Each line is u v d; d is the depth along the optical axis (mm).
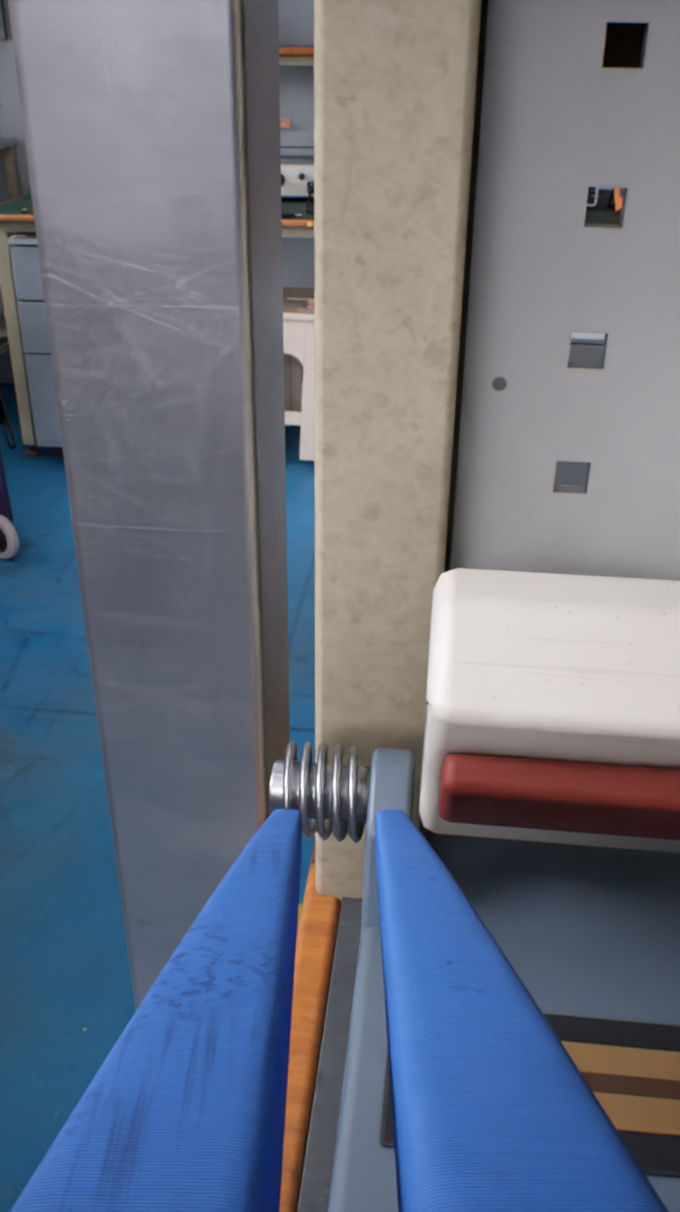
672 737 192
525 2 247
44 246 278
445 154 243
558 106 258
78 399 299
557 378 291
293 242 3345
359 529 293
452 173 244
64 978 1382
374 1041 250
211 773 361
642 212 267
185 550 319
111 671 345
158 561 322
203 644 335
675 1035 250
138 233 274
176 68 253
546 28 250
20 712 1921
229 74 252
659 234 270
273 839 151
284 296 2951
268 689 354
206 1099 95
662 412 293
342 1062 305
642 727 192
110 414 300
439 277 257
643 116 256
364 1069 243
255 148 273
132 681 346
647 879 298
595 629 200
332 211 252
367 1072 242
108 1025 1317
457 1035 104
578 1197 83
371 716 324
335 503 290
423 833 315
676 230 269
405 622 306
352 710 324
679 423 293
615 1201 82
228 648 335
